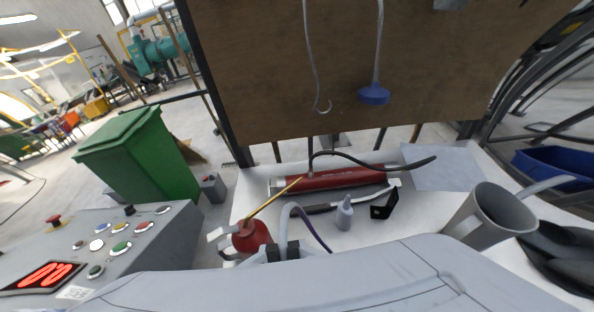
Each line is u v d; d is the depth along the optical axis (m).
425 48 0.343
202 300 0.070
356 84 0.416
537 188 0.244
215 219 1.503
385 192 0.453
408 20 0.305
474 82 0.385
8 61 8.103
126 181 1.106
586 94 1.967
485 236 0.229
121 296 0.071
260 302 0.066
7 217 2.023
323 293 0.066
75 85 6.869
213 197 1.553
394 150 0.585
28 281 0.208
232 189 1.724
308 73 0.398
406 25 0.313
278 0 0.294
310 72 0.397
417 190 0.459
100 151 0.889
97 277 0.216
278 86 0.419
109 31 7.968
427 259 0.070
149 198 1.256
